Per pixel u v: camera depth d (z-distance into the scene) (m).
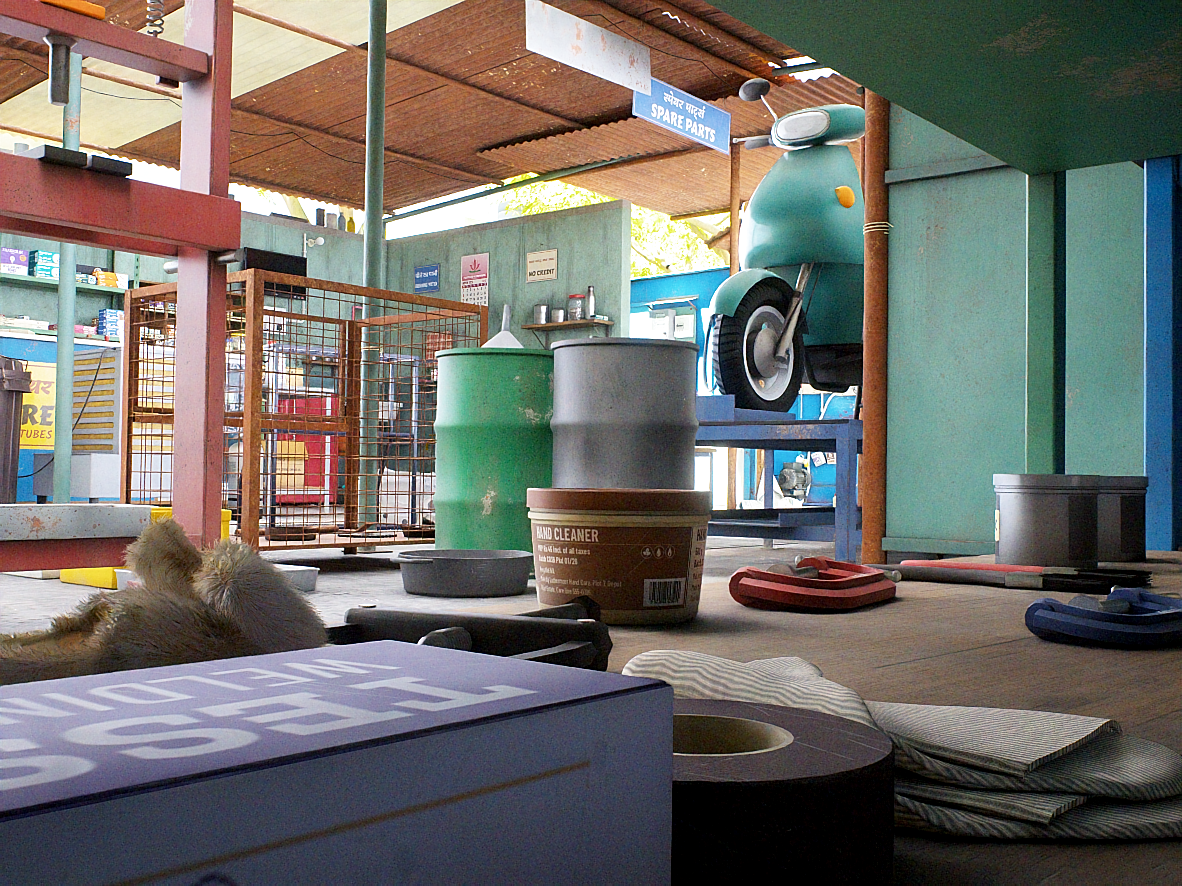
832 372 3.931
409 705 0.175
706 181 9.192
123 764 0.137
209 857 0.134
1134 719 0.430
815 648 0.601
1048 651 0.601
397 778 0.155
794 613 0.756
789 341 3.645
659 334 10.700
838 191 3.731
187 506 2.184
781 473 11.928
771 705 0.298
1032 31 1.087
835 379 3.923
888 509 2.839
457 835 0.163
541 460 3.113
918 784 0.305
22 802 0.121
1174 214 1.646
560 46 5.535
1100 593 0.919
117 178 1.990
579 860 0.182
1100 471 2.534
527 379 3.094
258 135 8.201
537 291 9.086
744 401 3.569
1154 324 1.657
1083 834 0.282
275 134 8.144
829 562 0.895
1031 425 1.592
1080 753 0.326
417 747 0.157
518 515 3.079
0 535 1.867
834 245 3.706
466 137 8.334
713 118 6.928
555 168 8.921
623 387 2.814
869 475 2.844
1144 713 0.442
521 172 9.232
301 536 3.220
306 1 6.085
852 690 0.323
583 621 0.508
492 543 3.070
